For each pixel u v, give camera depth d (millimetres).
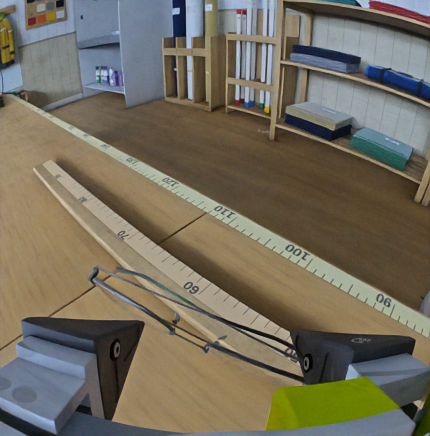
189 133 2138
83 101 3305
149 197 355
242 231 303
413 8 1133
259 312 222
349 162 1798
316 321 212
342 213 1336
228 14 2195
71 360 54
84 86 3383
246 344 187
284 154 1852
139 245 268
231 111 2596
